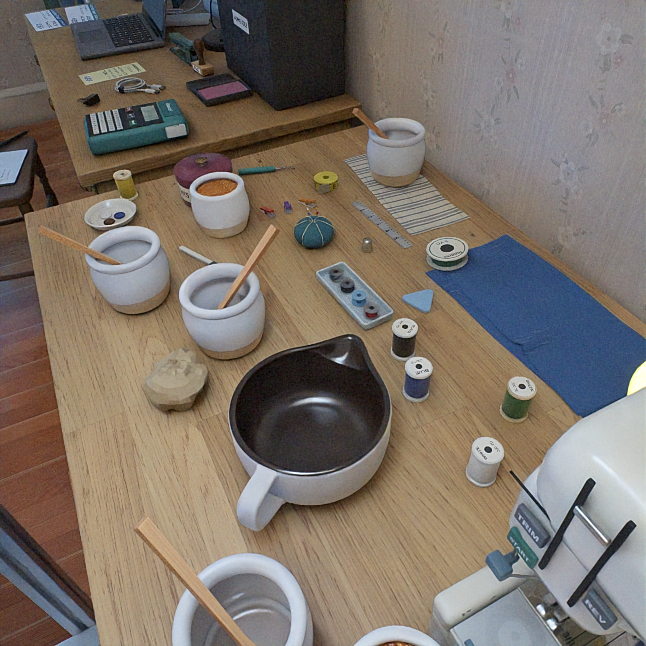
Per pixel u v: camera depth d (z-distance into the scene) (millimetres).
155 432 611
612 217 731
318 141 1096
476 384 642
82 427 619
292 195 954
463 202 918
